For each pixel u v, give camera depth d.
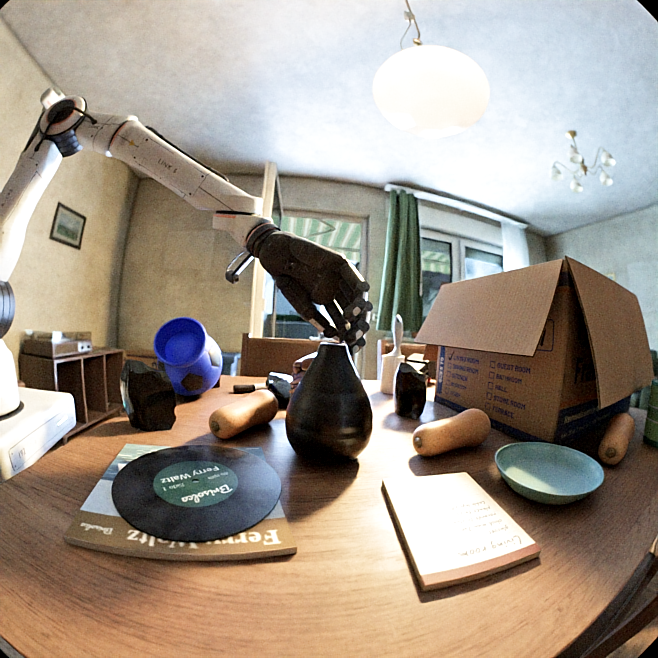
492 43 0.705
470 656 0.052
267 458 0.312
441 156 1.993
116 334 2.363
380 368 0.959
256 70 1.171
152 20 0.574
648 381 0.275
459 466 0.290
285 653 0.069
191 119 1.580
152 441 0.303
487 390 0.438
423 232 2.928
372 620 0.094
